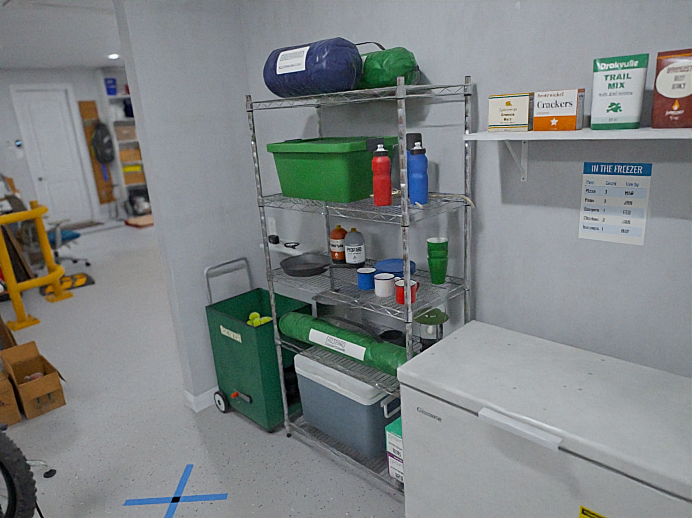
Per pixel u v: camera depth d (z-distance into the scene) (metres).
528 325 2.081
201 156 2.833
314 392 2.550
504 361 1.742
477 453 1.595
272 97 2.853
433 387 1.650
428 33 2.054
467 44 1.948
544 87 1.786
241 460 2.616
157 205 2.729
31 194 8.789
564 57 1.713
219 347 2.916
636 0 1.527
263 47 2.795
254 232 3.184
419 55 2.110
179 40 2.633
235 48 2.876
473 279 2.214
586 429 1.358
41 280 4.718
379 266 2.334
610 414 1.414
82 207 9.527
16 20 4.767
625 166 1.668
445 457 1.702
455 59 2.000
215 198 2.942
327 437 2.752
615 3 1.567
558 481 1.409
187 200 2.815
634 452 1.259
